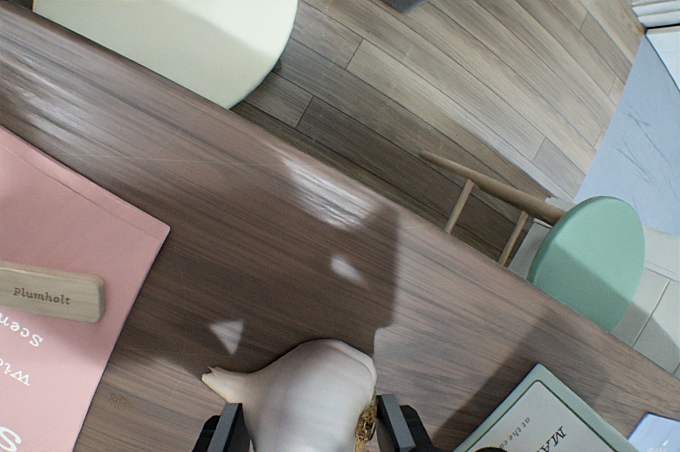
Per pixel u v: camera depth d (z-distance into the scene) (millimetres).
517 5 1065
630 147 1305
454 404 188
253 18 371
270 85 990
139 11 346
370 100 1054
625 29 1170
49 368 136
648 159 1347
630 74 1223
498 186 770
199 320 147
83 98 118
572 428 152
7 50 106
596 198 539
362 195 148
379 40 1016
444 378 181
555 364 199
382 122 1077
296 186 142
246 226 142
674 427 289
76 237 126
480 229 1233
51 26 109
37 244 123
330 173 144
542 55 1125
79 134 121
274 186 140
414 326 169
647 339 733
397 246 157
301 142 1046
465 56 1075
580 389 214
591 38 1148
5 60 107
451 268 165
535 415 173
